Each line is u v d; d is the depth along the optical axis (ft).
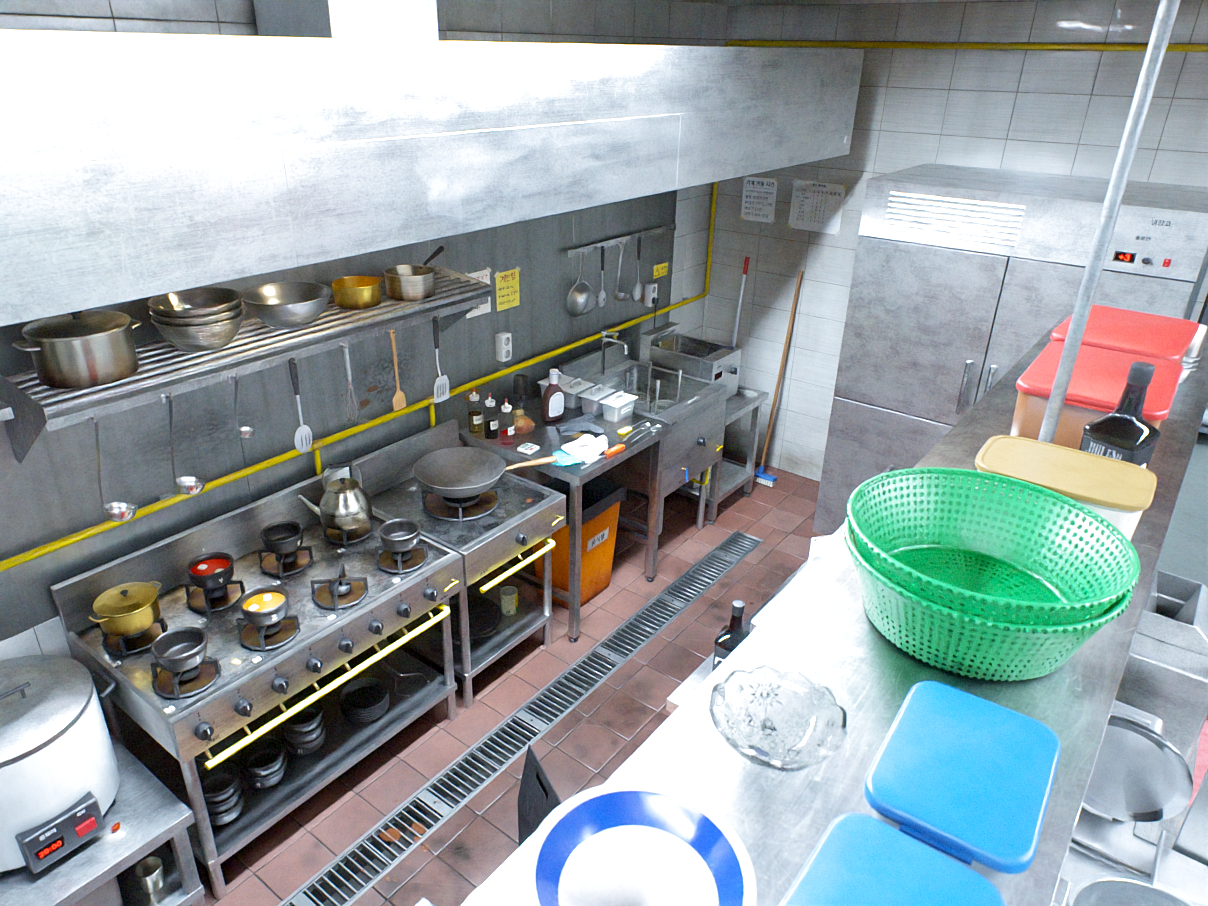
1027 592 3.791
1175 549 14.974
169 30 7.853
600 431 12.284
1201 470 17.842
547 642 12.197
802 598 3.910
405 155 6.532
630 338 15.488
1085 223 10.525
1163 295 10.264
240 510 9.633
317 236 6.116
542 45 7.361
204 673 7.978
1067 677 3.451
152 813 7.724
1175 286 10.162
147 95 4.958
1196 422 5.874
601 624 12.731
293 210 5.907
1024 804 2.498
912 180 11.894
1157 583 6.791
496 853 9.110
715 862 2.439
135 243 5.134
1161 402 4.652
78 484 8.347
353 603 9.008
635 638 13.012
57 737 6.936
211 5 8.084
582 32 12.222
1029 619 3.141
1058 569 3.803
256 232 5.734
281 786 9.178
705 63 9.417
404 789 9.867
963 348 11.905
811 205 15.252
